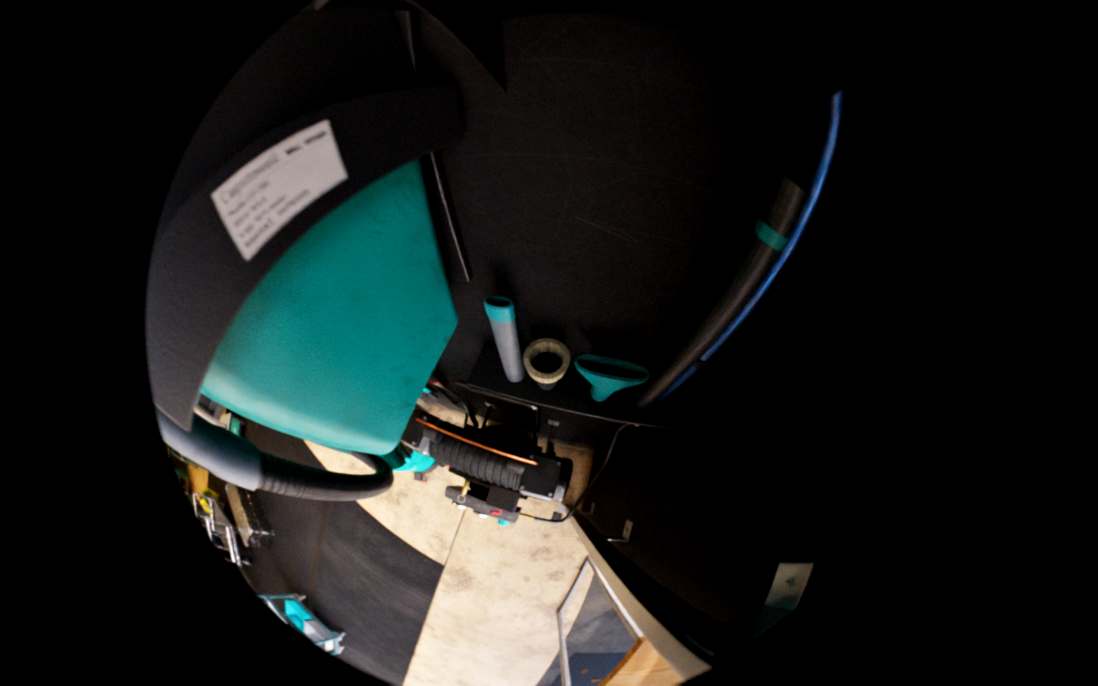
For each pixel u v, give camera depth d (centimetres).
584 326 40.2
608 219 23.8
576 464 128.2
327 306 12.9
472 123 18.3
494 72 11.9
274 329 8.5
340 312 14.3
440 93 12.5
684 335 34.2
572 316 39.0
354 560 70.2
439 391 112.9
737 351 28.1
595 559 30.0
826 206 8.7
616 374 40.6
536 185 23.0
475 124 18.3
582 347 45.5
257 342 7.2
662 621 6.0
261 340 7.5
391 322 20.8
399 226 18.5
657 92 11.6
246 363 6.3
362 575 63.1
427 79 14.0
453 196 26.4
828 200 8.1
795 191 7.7
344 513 94.5
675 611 7.1
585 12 6.7
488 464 58.4
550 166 20.8
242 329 6.0
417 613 52.0
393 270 19.5
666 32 6.2
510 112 16.8
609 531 55.1
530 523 105.6
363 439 18.1
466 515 108.3
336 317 13.9
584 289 33.4
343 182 8.9
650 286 29.2
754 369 22.9
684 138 14.1
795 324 15.8
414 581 71.4
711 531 17.4
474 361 67.8
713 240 20.7
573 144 18.3
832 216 8.1
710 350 26.8
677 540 23.3
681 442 38.4
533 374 37.8
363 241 14.9
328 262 12.1
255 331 7.0
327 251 11.8
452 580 76.9
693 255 23.3
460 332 55.4
